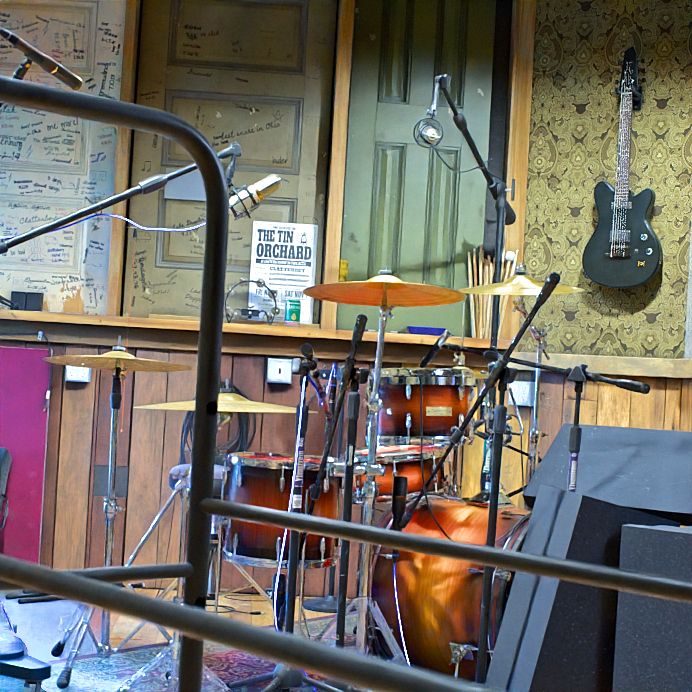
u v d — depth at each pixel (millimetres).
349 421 3765
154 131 1615
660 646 3448
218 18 5847
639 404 5491
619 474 3866
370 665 774
